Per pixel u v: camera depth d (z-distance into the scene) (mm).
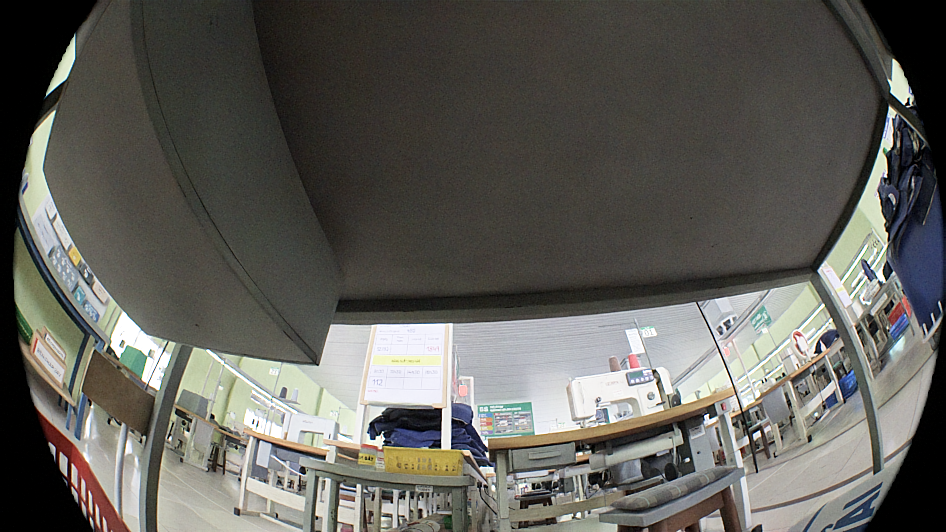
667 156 266
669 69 194
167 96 74
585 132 253
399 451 853
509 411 12915
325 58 187
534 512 1750
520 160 277
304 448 1448
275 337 223
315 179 278
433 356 1506
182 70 77
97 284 627
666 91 212
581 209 323
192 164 110
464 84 220
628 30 173
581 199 312
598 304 420
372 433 1553
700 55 175
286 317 221
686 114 226
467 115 242
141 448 919
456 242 356
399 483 765
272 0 130
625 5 156
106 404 124
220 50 103
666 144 255
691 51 174
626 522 433
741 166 261
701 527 689
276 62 178
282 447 1564
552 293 428
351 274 392
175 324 223
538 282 416
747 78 176
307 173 271
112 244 119
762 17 111
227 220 150
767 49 138
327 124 235
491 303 421
